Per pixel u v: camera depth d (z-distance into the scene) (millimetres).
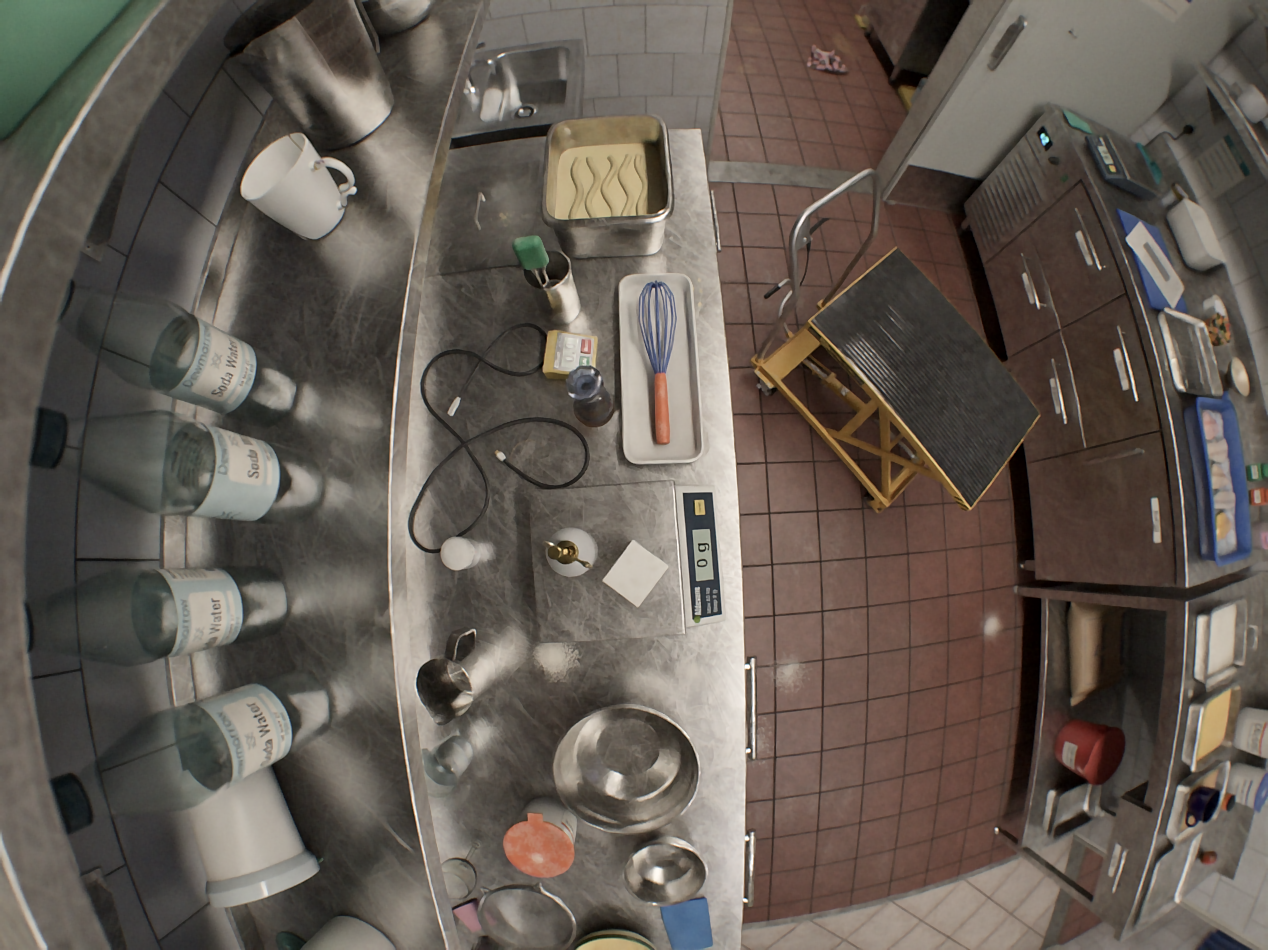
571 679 834
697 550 813
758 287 1886
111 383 274
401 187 411
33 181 64
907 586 1739
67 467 229
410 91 433
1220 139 714
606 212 873
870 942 1523
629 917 767
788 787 1641
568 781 742
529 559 860
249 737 241
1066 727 1417
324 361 387
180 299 350
